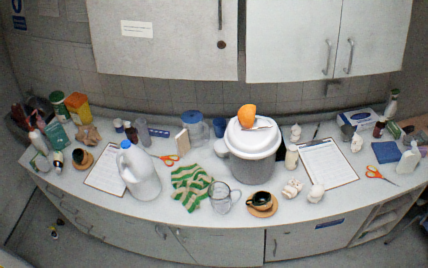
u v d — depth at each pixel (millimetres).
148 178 589
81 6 917
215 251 625
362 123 1113
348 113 1208
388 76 1282
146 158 623
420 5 1230
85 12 927
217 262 668
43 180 404
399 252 735
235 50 782
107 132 894
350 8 798
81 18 927
